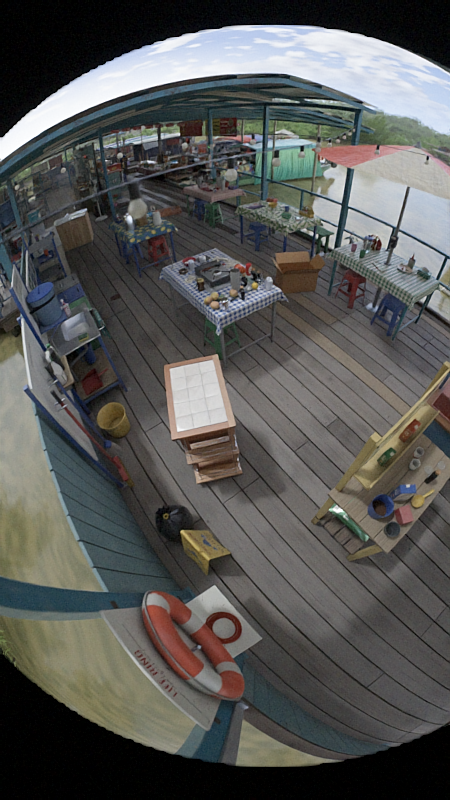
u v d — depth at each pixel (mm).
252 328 3542
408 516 1469
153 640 712
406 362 3340
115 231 4021
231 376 3097
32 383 1229
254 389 3009
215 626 1352
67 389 1840
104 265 4535
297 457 2595
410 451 1795
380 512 1530
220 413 1809
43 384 1442
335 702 1315
